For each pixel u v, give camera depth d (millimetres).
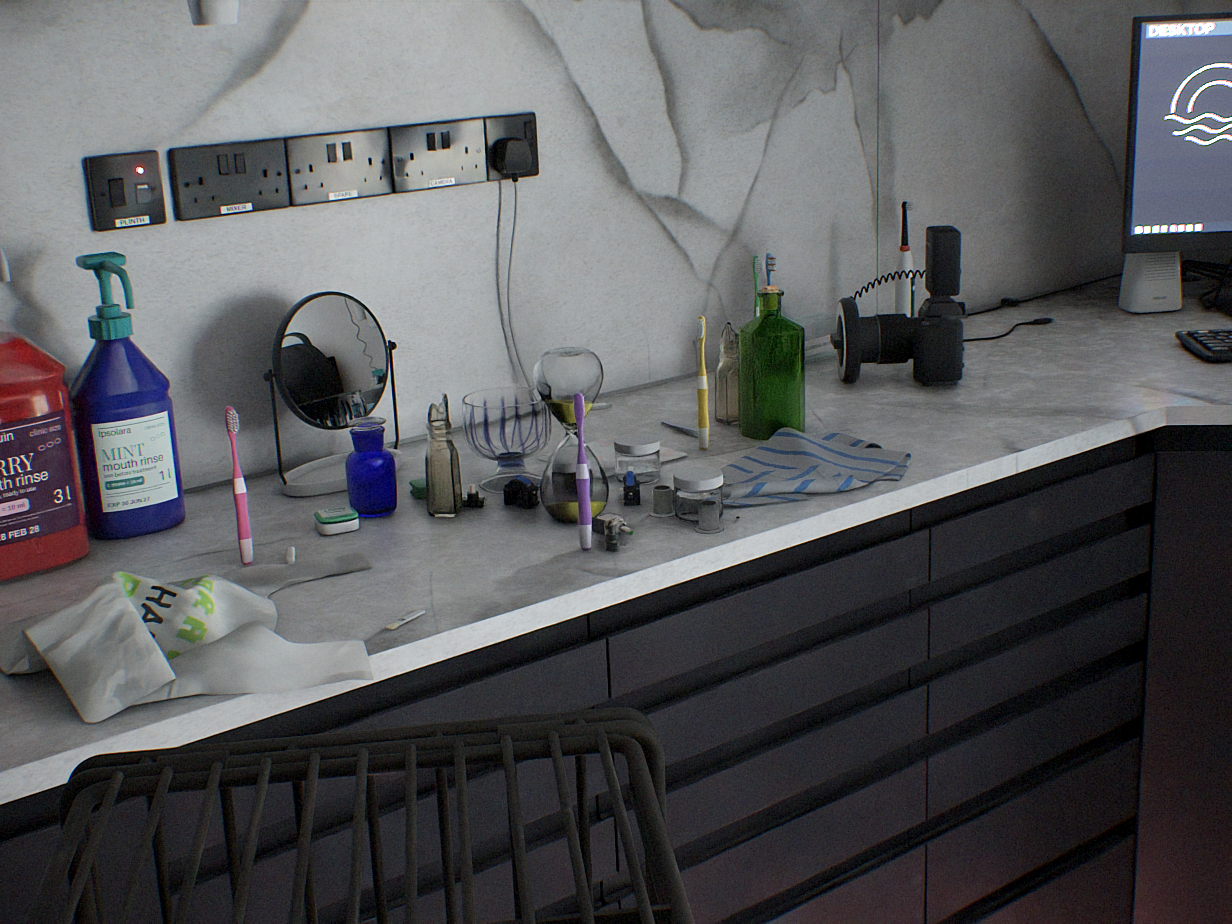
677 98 2405
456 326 2248
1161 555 2339
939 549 2049
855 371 2395
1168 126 2676
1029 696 2285
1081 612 2322
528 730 994
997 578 2184
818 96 2577
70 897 828
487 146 2211
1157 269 2808
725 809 1904
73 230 1900
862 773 2094
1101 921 2456
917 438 2153
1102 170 3055
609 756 952
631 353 2448
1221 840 2452
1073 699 2296
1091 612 2333
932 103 2739
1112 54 3005
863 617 2035
